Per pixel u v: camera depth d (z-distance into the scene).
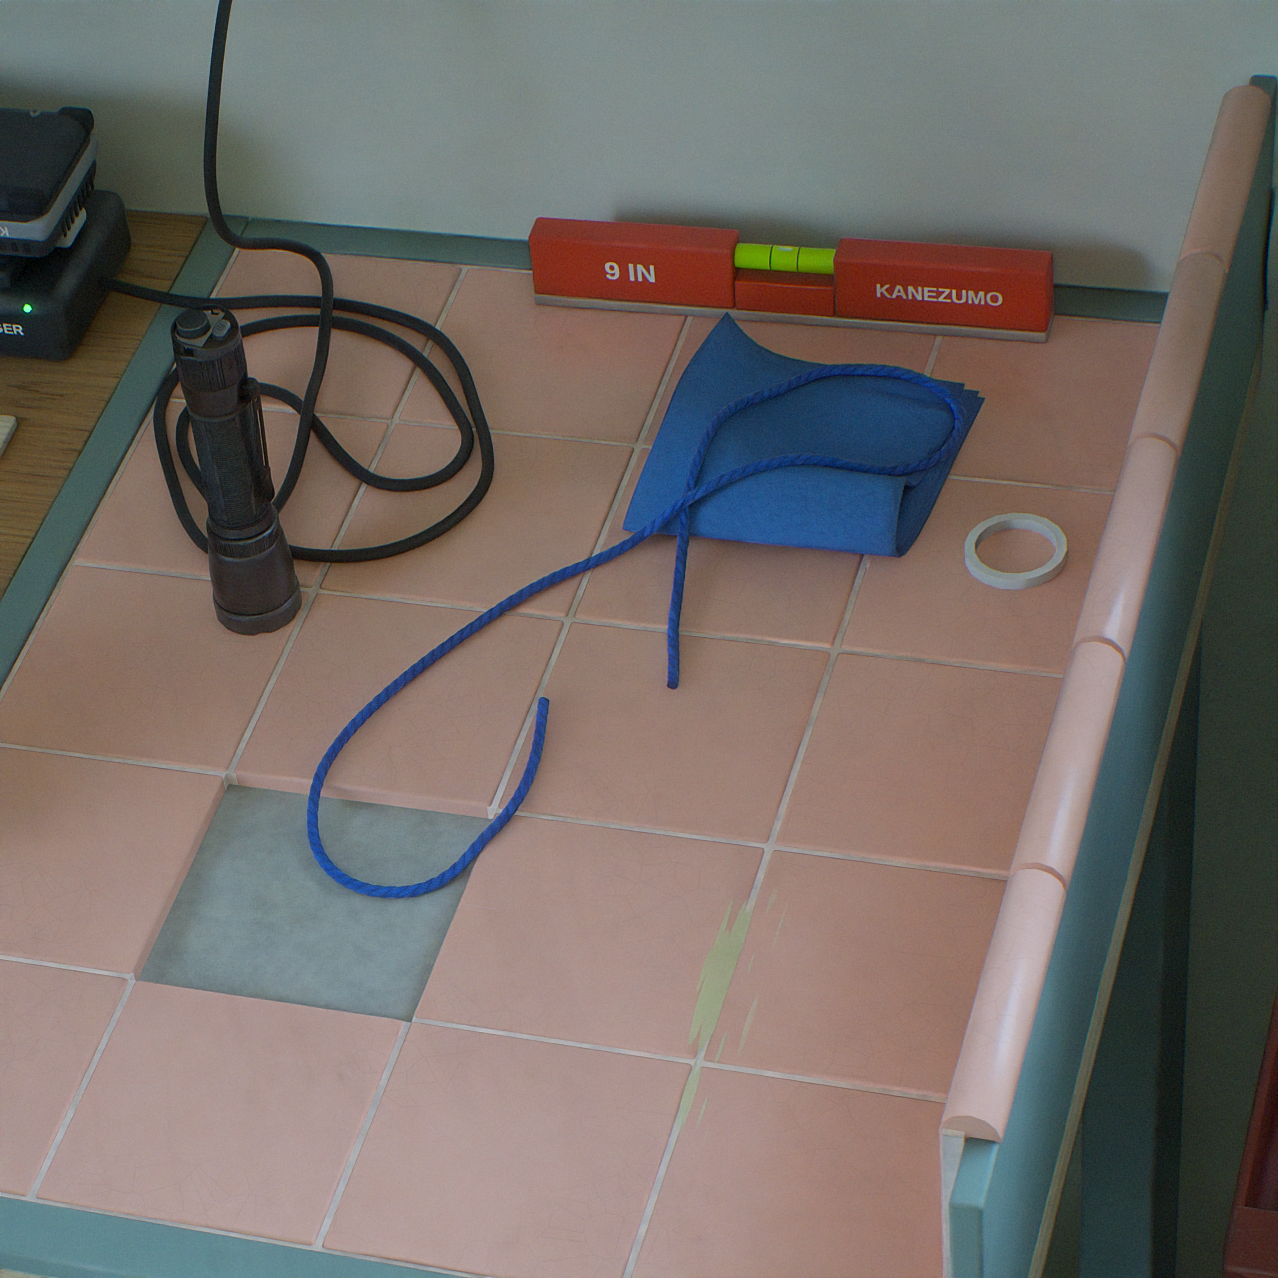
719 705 1.480
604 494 1.577
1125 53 1.538
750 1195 1.310
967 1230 1.159
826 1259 1.287
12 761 1.516
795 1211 1.303
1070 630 1.481
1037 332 1.602
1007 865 1.400
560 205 1.686
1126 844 1.384
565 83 1.637
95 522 1.615
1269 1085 1.350
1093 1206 1.918
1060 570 1.505
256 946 1.437
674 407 1.581
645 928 1.404
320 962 1.426
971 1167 1.161
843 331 1.629
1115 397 1.574
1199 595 1.509
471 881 1.434
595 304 1.662
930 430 1.565
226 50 1.683
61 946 1.441
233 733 1.509
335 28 1.655
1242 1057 1.937
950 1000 1.359
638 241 1.633
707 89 1.616
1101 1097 1.857
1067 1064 1.304
